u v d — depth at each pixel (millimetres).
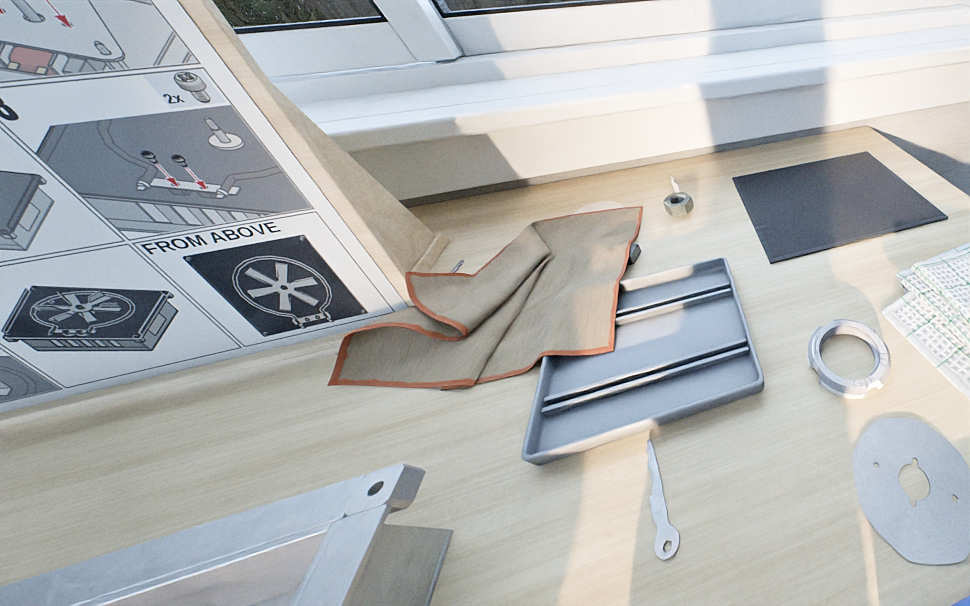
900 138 568
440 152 364
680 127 426
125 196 190
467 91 385
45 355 206
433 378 228
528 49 442
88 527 175
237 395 228
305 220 216
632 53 445
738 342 229
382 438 202
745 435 194
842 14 529
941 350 225
